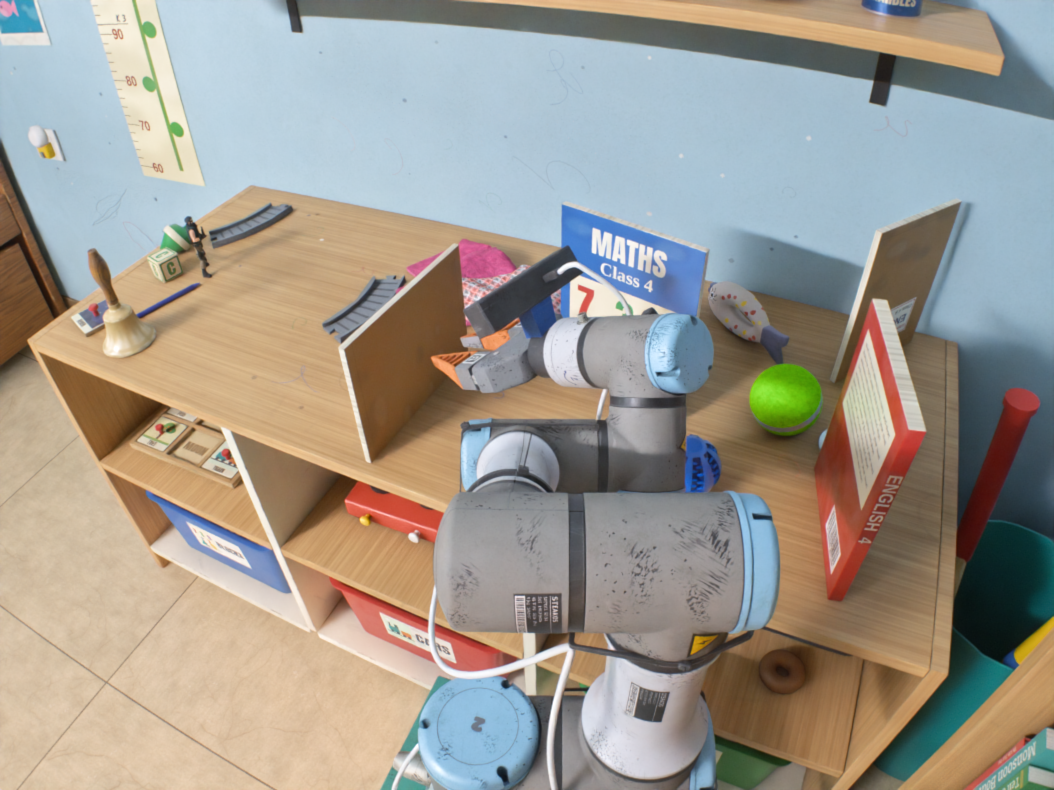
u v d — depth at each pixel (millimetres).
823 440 844
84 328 1049
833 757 821
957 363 952
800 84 874
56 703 1208
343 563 1059
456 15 1013
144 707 1211
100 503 1573
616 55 954
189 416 1284
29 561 1448
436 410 907
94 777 1109
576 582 354
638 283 801
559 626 365
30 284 1935
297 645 1312
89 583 1410
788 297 1071
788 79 876
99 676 1254
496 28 1001
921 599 683
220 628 1337
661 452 567
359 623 1261
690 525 361
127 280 1162
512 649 952
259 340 1024
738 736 851
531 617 360
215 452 1215
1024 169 808
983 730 581
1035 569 967
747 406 899
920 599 683
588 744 492
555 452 565
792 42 846
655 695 419
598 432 577
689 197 1041
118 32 1304
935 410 884
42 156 1617
